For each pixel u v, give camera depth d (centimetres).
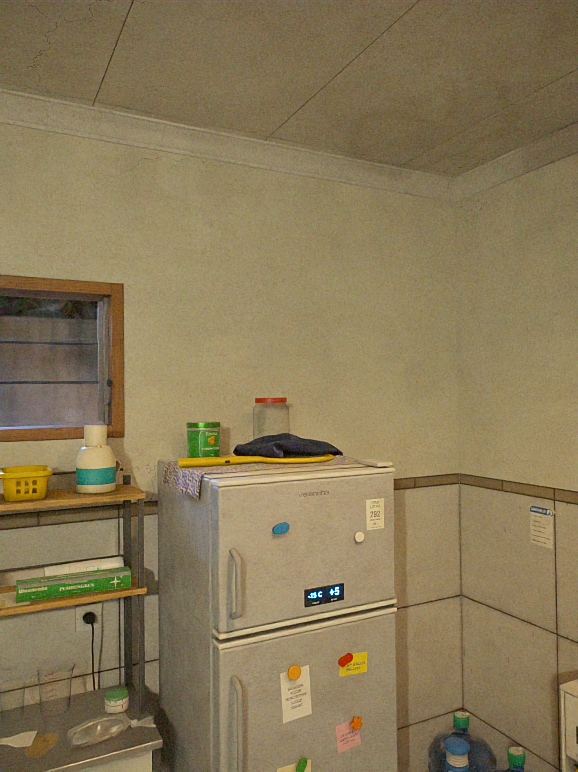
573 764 179.1
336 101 192.1
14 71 172.2
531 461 234.4
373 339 250.3
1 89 181.4
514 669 242.1
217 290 219.4
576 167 216.5
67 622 193.8
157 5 143.8
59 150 195.7
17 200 189.7
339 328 242.8
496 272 250.1
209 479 156.4
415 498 258.4
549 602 227.2
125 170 205.2
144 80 177.9
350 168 242.2
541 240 230.0
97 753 158.1
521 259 238.5
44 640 190.5
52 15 147.1
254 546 153.8
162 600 195.7
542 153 226.3
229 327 221.3
